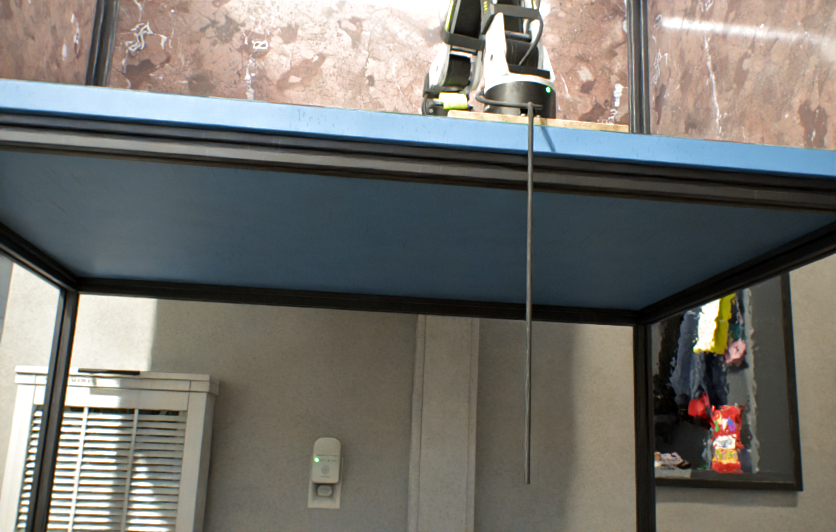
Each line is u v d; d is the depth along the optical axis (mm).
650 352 1844
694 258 1378
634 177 957
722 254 1345
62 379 1677
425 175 922
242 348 2079
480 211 1162
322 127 905
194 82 1899
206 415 1936
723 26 1619
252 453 2023
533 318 1829
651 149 948
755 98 1473
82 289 1722
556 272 1519
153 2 1931
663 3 1942
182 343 2070
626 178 955
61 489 1862
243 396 2052
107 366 2043
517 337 2141
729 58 1584
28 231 1372
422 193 1092
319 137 912
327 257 1472
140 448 1895
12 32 1417
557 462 2076
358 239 1340
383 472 2037
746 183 968
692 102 1741
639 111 1980
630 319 1855
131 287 1742
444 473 1951
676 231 1223
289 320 2104
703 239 1260
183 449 1894
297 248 1415
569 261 1432
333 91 1937
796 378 2175
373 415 2067
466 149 930
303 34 1960
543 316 1832
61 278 1623
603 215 1158
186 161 909
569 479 2069
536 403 2106
